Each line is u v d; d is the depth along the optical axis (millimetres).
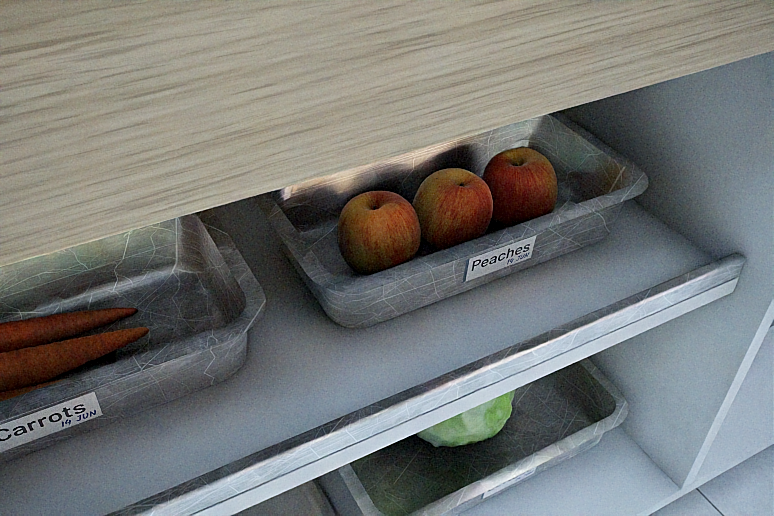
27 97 220
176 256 633
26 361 527
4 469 492
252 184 277
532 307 619
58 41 215
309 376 558
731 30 362
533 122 749
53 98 224
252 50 246
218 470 468
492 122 319
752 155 605
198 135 254
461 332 596
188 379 524
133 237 605
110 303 610
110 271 611
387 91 282
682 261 668
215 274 595
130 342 566
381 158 300
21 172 232
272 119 265
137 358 482
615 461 839
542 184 658
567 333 567
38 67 216
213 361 524
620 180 675
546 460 762
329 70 265
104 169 245
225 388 547
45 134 229
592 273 654
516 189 656
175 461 499
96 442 509
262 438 514
